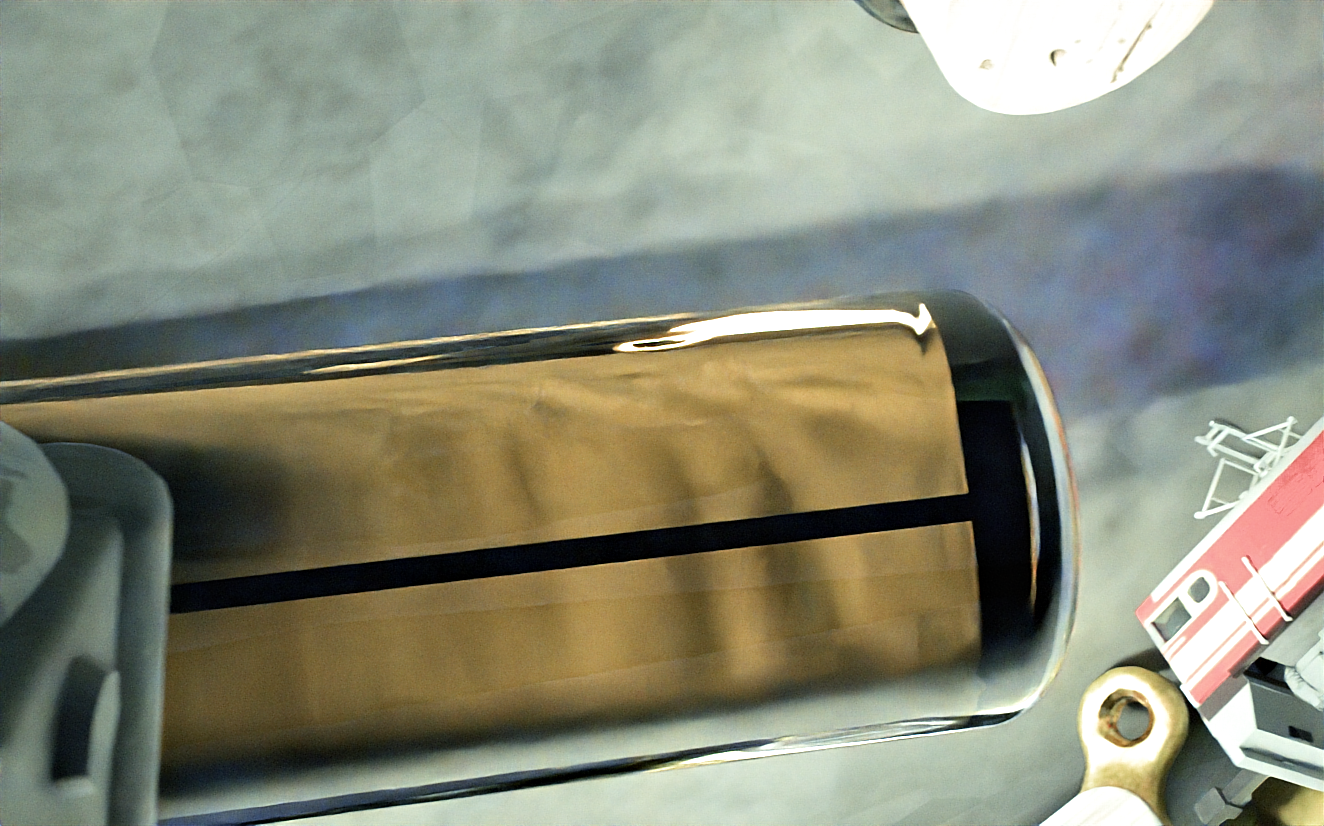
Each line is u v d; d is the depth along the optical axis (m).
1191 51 0.318
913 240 0.321
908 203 0.317
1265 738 0.346
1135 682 0.379
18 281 0.279
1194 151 0.328
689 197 0.304
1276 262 0.345
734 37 0.293
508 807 0.357
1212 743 0.405
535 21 0.282
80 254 0.280
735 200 0.307
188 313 0.289
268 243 0.287
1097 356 0.344
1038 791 0.397
